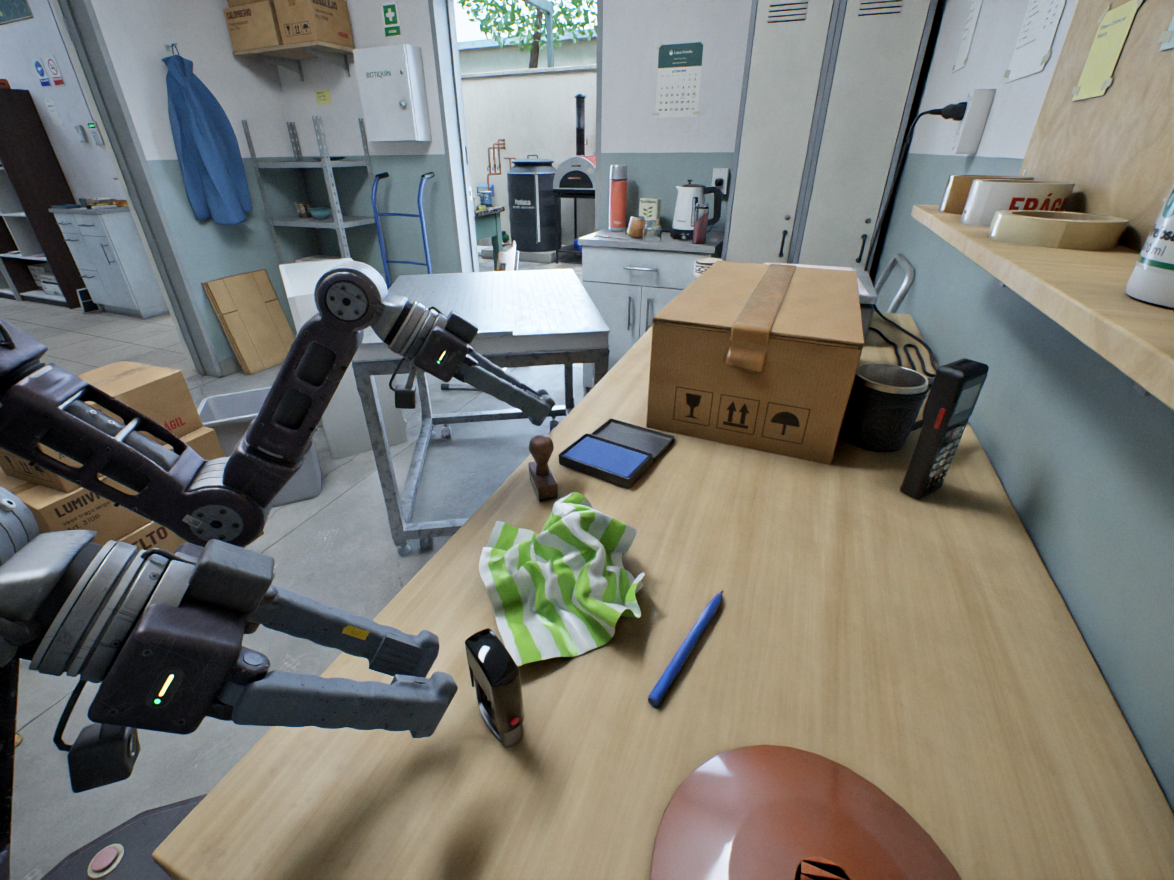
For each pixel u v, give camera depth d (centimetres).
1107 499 46.6
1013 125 87.4
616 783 34.5
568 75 601.1
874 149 188.3
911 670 41.7
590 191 584.3
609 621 42.8
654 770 35.2
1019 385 68.1
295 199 350.6
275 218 339.8
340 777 34.9
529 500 62.7
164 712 23.1
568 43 954.5
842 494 63.2
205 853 31.0
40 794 112.2
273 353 341.2
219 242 309.5
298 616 33.0
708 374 70.7
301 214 339.8
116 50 246.8
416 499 209.4
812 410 66.8
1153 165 45.8
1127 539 43.1
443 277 214.9
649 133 256.6
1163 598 38.2
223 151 293.6
